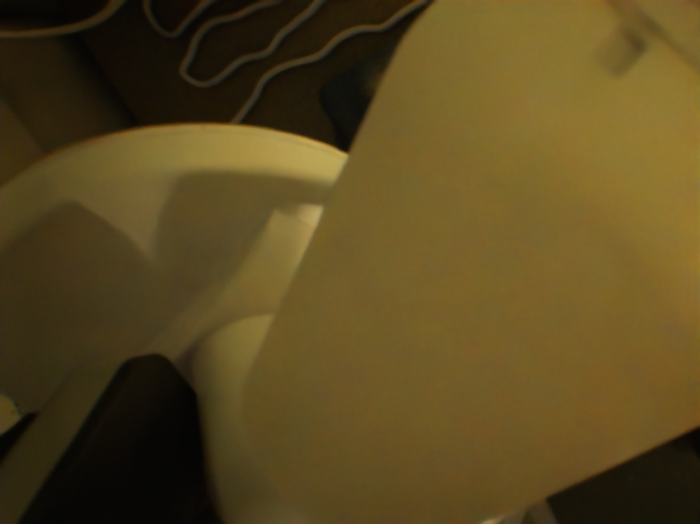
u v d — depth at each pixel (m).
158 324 0.076
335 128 0.444
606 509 1.933
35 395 0.074
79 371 0.057
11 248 0.061
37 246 0.062
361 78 0.395
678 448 1.672
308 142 0.076
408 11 0.383
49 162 0.062
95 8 0.491
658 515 1.851
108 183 0.062
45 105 0.540
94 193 0.062
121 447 0.055
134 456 0.056
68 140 0.550
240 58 0.454
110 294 0.070
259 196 0.071
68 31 0.441
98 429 0.052
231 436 0.061
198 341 0.072
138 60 0.503
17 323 0.067
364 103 0.405
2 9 0.521
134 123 0.608
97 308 0.070
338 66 0.431
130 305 0.072
